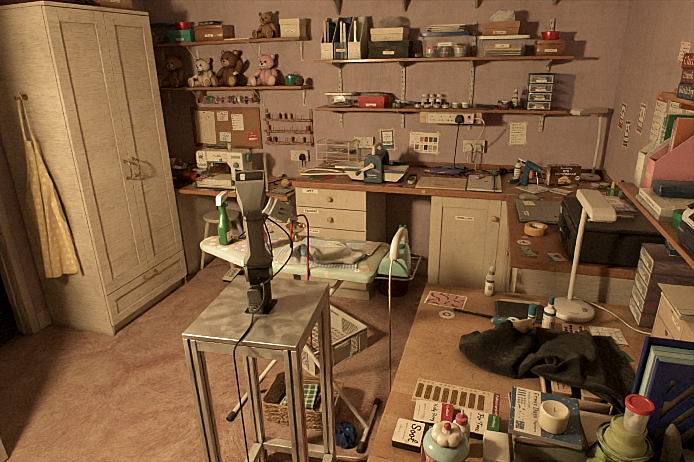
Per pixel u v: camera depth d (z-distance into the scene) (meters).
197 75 3.562
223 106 3.692
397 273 1.679
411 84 3.182
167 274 3.332
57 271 2.695
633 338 1.476
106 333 2.902
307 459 1.409
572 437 0.966
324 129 3.492
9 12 2.294
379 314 3.086
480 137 3.159
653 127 2.087
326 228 3.110
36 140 2.531
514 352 1.360
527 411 1.044
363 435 2.055
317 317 1.457
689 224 0.974
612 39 2.723
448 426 0.933
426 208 3.453
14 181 2.700
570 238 1.745
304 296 1.497
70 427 2.154
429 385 1.292
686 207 1.158
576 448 0.950
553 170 2.733
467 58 2.801
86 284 2.803
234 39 3.274
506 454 0.936
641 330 1.517
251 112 3.620
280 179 3.586
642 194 1.315
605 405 1.154
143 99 2.948
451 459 0.910
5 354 2.721
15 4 2.267
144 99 2.956
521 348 1.366
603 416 1.153
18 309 2.870
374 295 3.337
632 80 2.473
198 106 3.764
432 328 1.569
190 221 3.666
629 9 2.622
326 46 3.051
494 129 3.112
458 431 0.938
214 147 3.717
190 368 1.341
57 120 2.434
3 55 2.402
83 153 2.532
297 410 1.311
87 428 2.148
